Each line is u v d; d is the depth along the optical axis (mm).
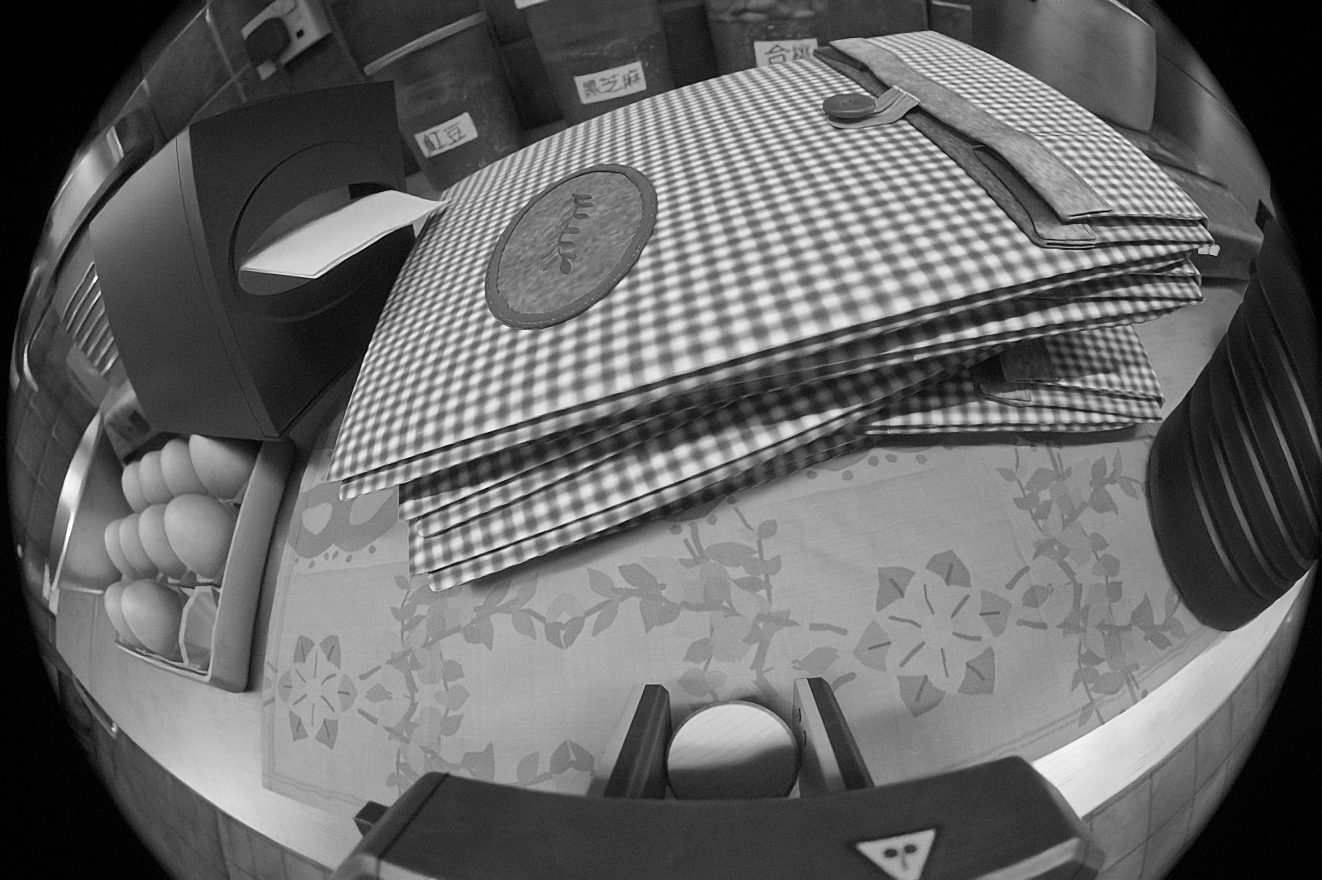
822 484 166
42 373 408
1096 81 177
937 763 108
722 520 167
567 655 150
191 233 109
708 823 51
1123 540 125
